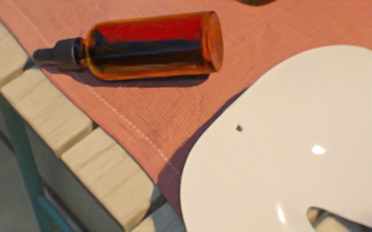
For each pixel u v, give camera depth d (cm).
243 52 47.7
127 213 42.4
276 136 42.5
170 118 45.4
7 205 125.3
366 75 43.2
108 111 46.2
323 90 43.1
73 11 50.9
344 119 43.2
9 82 48.3
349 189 41.9
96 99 46.8
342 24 48.6
